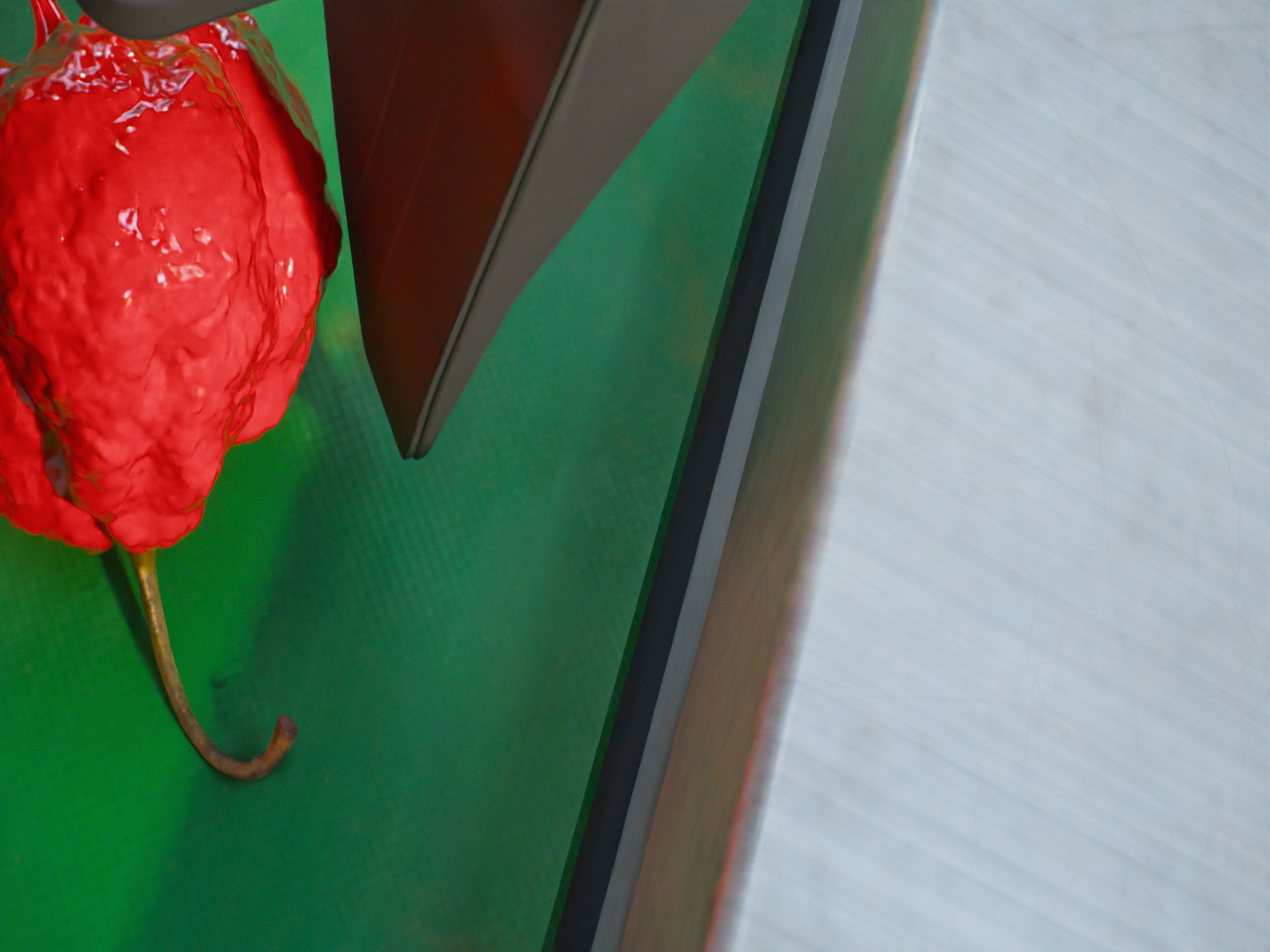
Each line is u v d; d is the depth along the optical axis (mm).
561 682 196
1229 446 168
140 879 175
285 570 191
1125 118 180
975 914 143
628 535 205
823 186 215
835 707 146
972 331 165
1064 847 148
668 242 221
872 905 141
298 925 178
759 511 181
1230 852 152
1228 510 165
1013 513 158
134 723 181
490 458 203
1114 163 177
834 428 158
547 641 197
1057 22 182
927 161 171
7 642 180
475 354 174
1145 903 148
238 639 187
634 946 171
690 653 209
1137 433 166
